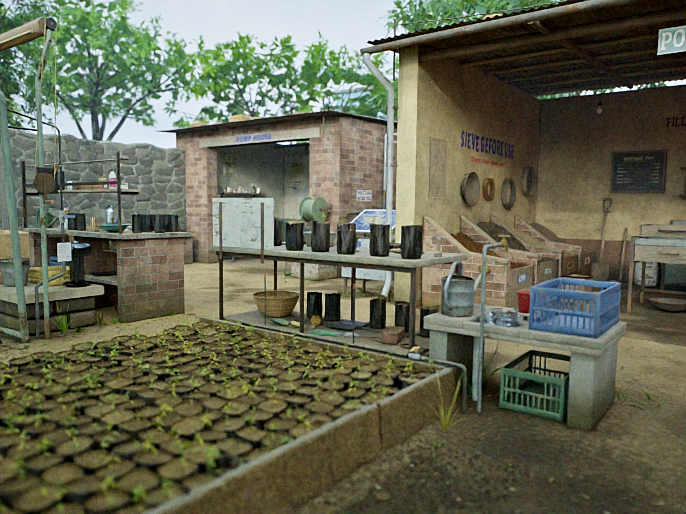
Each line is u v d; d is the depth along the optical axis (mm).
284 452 1887
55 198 8506
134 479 1767
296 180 11955
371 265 3381
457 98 6442
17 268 4136
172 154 10131
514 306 5768
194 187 10262
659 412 2938
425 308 3759
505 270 5445
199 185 10171
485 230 6866
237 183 11108
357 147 8533
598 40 5568
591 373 2637
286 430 2156
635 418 2852
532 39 4985
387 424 2413
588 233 8448
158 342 3328
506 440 2556
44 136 8322
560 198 8663
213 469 1893
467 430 2668
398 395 2485
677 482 2185
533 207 8824
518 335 2821
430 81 5909
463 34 4826
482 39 5472
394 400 2451
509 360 3918
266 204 3847
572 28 4773
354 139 8458
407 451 2419
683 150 7634
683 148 7633
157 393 2563
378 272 6263
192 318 5212
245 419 2125
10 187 4059
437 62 6004
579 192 8488
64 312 4694
